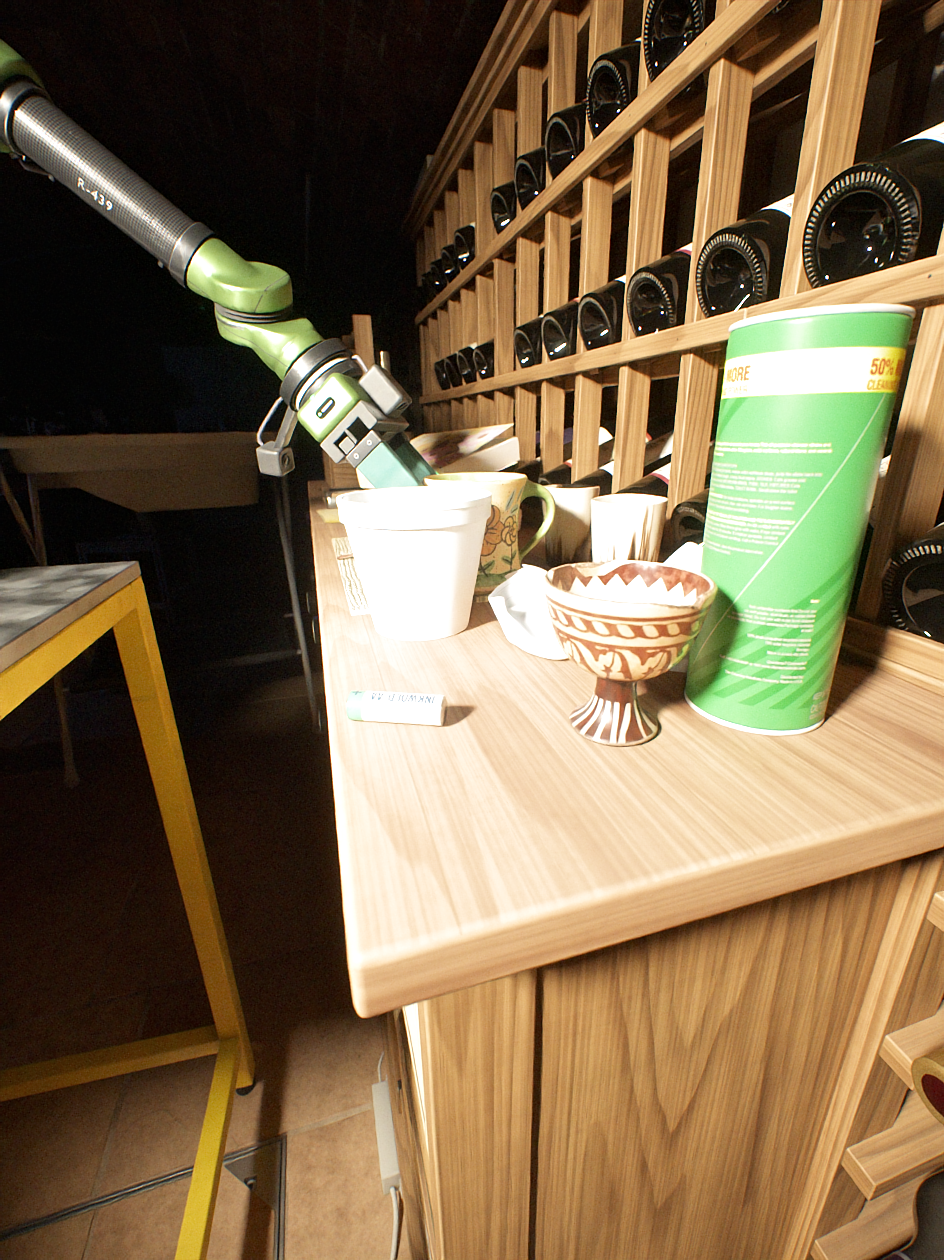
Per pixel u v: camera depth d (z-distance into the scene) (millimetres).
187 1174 790
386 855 191
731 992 289
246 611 3244
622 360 555
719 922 266
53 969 1096
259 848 1404
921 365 299
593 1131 294
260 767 1741
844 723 270
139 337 4730
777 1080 335
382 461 434
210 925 761
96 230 2634
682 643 224
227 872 1329
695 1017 287
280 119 1521
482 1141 263
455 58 1032
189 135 1737
